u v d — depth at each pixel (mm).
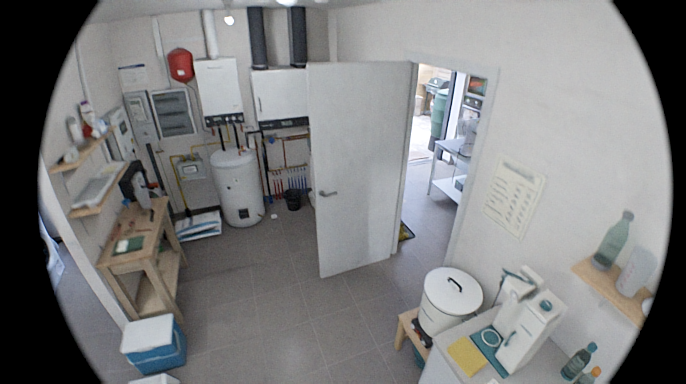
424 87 8363
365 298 2692
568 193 1196
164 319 1998
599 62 953
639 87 827
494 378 1212
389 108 2235
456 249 2046
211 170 3550
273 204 4070
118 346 2079
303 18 2859
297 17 2825
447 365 1359
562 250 1265
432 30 1830
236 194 3318
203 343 2216
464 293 1672
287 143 3887
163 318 2004
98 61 2213
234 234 3469
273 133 3740
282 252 3216
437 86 7468
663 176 799
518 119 1376
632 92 859
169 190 3530
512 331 1160
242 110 3128
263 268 2995
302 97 3201
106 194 1776
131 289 2270
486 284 1807
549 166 1264
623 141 934
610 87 937
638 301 842
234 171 3171
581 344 1203
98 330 2169
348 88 2021
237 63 3159
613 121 956
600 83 971
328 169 2284
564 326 1293
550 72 1162
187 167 3310
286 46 3283
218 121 3073
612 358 1031
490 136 1570
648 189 867
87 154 1565
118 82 2693
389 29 2314
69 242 1581
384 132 2327
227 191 3286
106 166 2113
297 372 2063
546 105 1217
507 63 1362
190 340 2227
